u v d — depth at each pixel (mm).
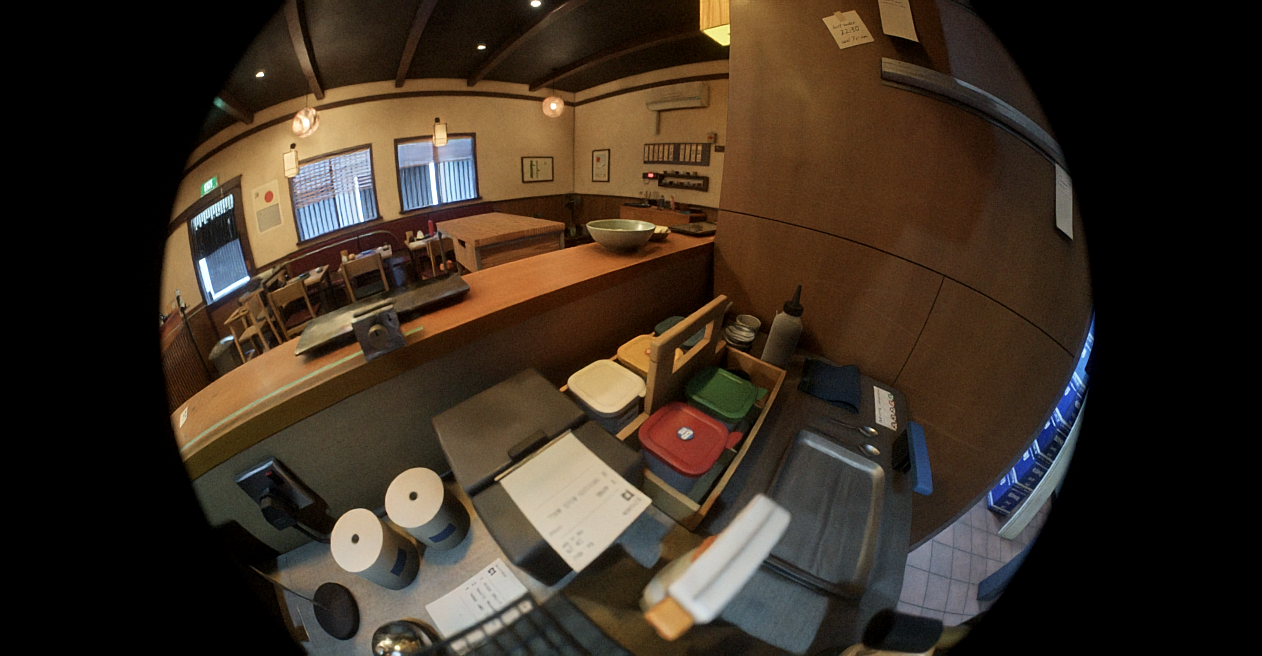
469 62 2103
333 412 182
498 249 1201
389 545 153
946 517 342
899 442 309
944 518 347
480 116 2997
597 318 472
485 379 338
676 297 667
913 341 424
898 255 407
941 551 439
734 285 726
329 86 1219
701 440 292
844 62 312
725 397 355
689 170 3200
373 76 1555
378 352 217
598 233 517
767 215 595
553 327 403
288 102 897
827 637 111
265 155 961
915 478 211
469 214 3493
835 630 115
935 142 257
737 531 98
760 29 386
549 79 2948
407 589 149
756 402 451
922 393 421
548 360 417
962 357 330
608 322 499
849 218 462
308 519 140
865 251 460
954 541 432
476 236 1127
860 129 366
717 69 2365
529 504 176
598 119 3807
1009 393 219
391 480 250
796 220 551
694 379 385
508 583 193
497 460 209
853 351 542
